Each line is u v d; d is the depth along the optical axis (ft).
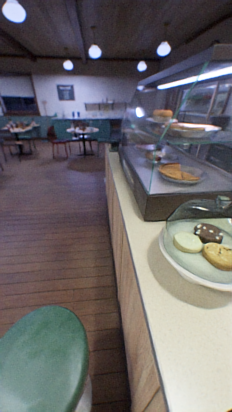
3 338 1.963
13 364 1.754
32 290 4.660
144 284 1.668
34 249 5.954
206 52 1.559
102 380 3.181
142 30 12.072
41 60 18.879
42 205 8.499
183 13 9.825
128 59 19.394
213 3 8.626
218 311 1.458
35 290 4.659
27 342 1.904
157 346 1.251
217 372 1.140
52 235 6.580
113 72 19.959
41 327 2.022
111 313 4.142
